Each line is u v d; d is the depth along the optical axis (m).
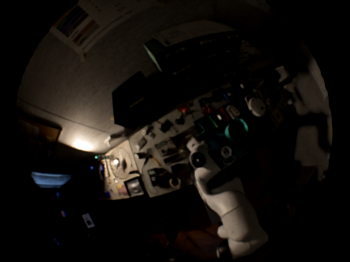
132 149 1.006
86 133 0.680
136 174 0.979
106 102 0.550
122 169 1.048
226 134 0.736
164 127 0.951
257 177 1.135
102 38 0.205
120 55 0.333
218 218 0.586
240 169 1.281
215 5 0.155
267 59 0.379
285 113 0.578
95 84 0.391
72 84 0.289
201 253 0.895
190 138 0.840
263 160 1.167
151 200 1.148
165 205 0.793
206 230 1.122
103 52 0.269
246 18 0.188
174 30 0.245
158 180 0.805
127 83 0.443
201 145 0.497
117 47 0.286
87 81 0.343
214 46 0.230
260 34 0.293
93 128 0.685
